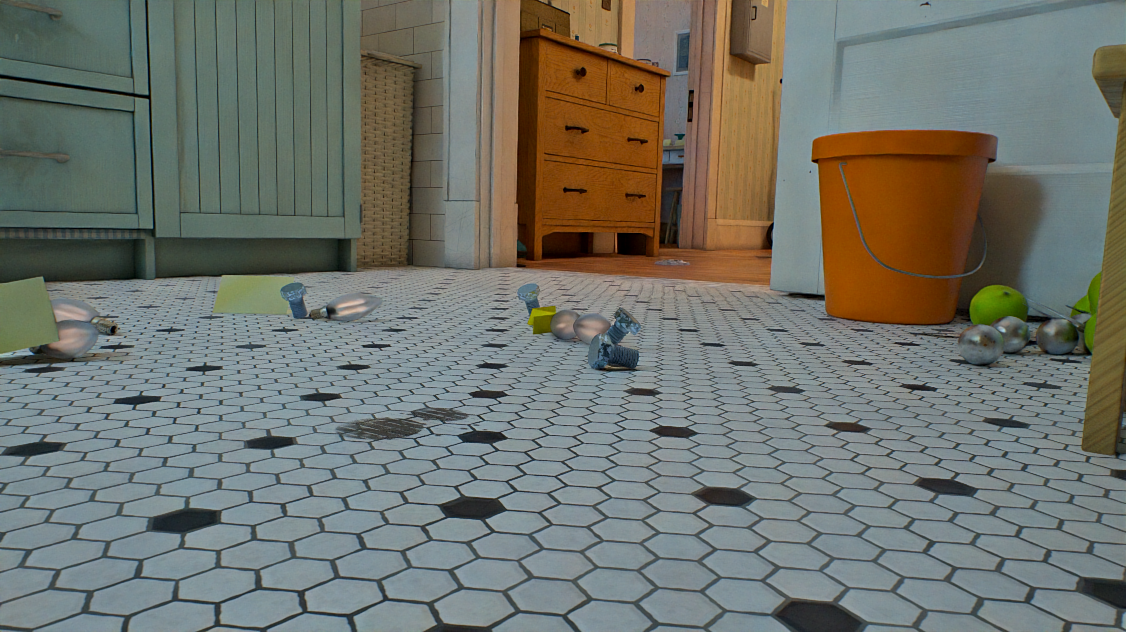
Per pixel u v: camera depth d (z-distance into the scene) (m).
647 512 0.378
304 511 0.367
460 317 1.125
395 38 2.363
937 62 1.355
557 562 0.320
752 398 0.640
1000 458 0.487
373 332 0.952
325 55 1.864
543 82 2.825
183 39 1.601
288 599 0.283
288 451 0.461
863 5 1.442
